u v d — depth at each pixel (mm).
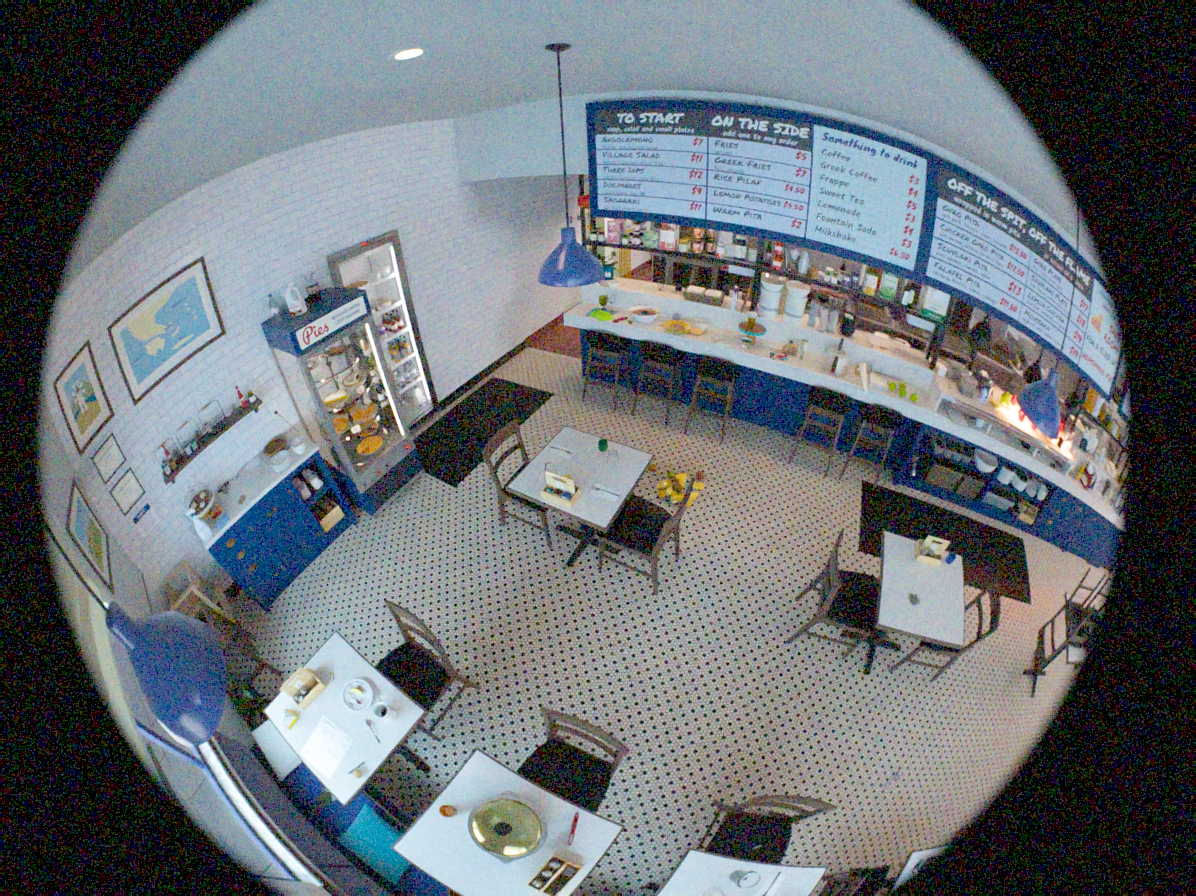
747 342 3481
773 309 3419
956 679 1692
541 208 4874
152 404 1660
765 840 1054
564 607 2674
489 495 3515
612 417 4299
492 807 1033
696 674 2234
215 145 876
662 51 1209
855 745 1628
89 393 1039
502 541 3130
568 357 5343
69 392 817
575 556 2960
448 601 2712
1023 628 1677
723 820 1234
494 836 927
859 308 4691
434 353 4172
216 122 631
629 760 1839
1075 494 1703
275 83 636
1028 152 392
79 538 713
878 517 3016
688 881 814
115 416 1336
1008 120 315
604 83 2063
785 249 3055
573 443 2844
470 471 3748
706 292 3702
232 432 2383
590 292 4309
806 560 2801
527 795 1190
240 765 970
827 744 1696
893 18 254
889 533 2040
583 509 2384
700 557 2928
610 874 1246
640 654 2377
